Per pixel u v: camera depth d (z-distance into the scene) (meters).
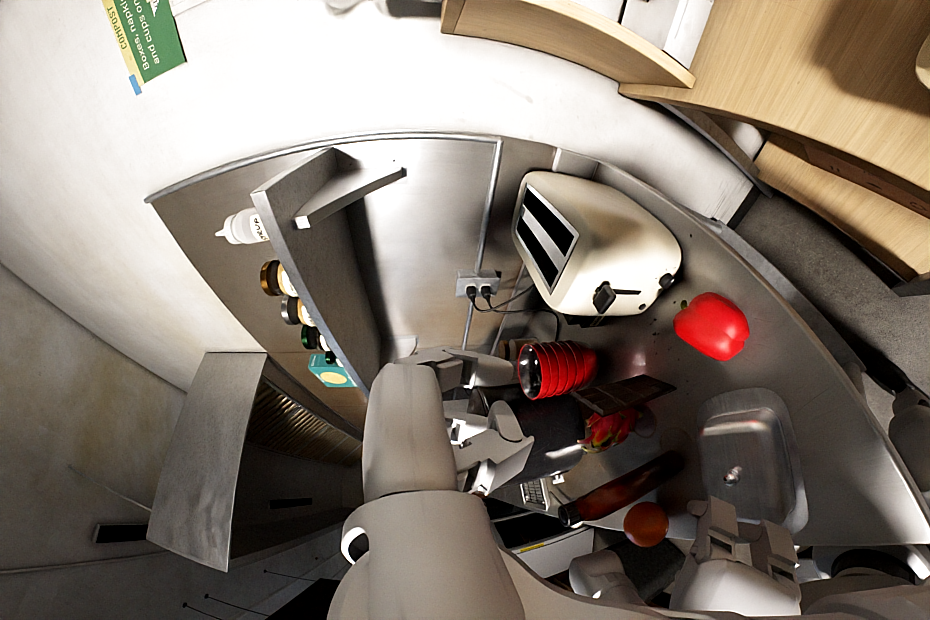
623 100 0.268
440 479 0.070
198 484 0.389
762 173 0.275
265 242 0.421
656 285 0.253
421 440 0.081
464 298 0.684
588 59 0.191
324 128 0.281
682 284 0.238
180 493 0.342
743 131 0.242
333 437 1.517
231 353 0.741
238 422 0.573
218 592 0.611
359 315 0.535
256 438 0.853
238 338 0.684
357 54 0.197
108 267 0.266
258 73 0.169
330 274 0.357
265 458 1.003
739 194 0.396
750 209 0.428
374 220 0.448
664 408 0.265
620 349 0.378
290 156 0.297
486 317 0.772
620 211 0.234
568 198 0.244
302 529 0.839
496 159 0.361
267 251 0.441
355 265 0.505
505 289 0.675
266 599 0.841
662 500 0.226
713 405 0.181
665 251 0.219
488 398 0.509
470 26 0.163
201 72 0.124
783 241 0.331
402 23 0.172
